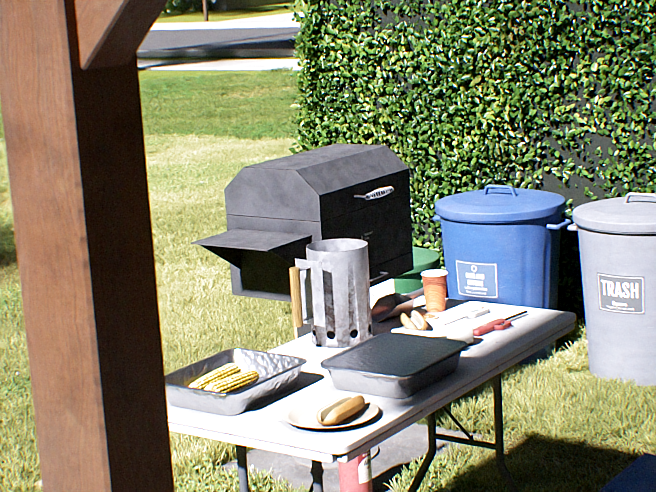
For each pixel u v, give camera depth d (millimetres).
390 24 6582
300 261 3709
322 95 6854
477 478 4597
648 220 5371
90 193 1829
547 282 5897
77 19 1784
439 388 3347
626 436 4963
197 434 3232
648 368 5528
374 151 4854
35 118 1830
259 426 3151
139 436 1945
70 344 1883
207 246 4553
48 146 1827
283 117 15256
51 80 1798
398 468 4820
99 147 1836
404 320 3858
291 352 3723
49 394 1930
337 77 6856
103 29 1761
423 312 4053
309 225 4503
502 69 6317
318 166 4582
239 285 4733
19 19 1809
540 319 3904
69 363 1892
